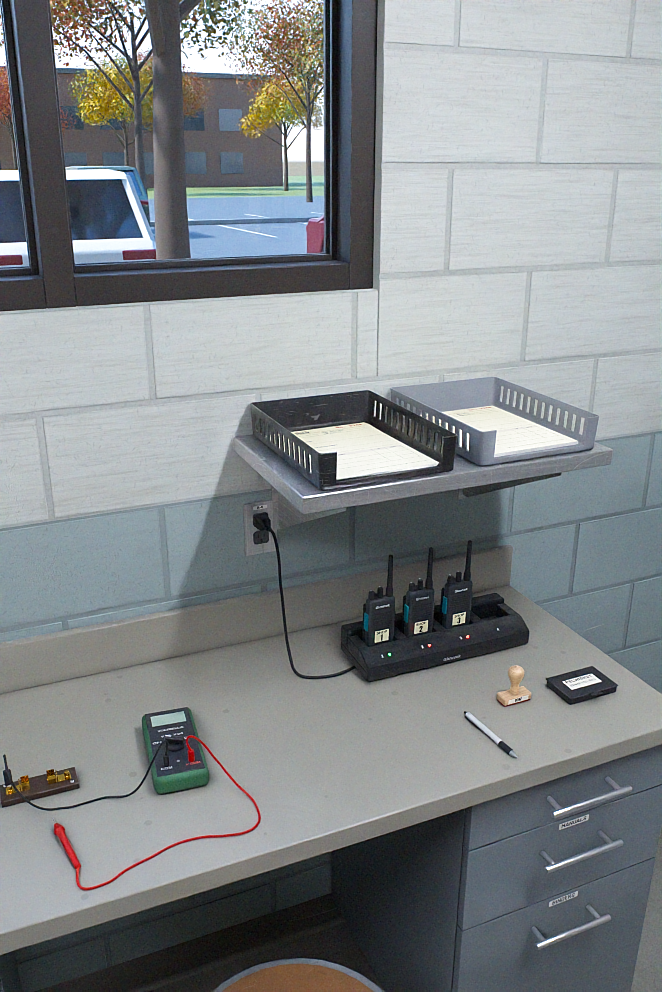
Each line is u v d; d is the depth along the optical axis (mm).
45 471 1571
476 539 2026
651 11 1749
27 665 1646
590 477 2101
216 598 1798
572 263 1876
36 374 1507
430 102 1627
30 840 1288
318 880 2186
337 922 2253
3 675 1633
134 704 1615
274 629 1843
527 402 1782
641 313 1997
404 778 1421
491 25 1624
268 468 1519
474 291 1801
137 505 1661
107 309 1518
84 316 1507
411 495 1465
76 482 1598
